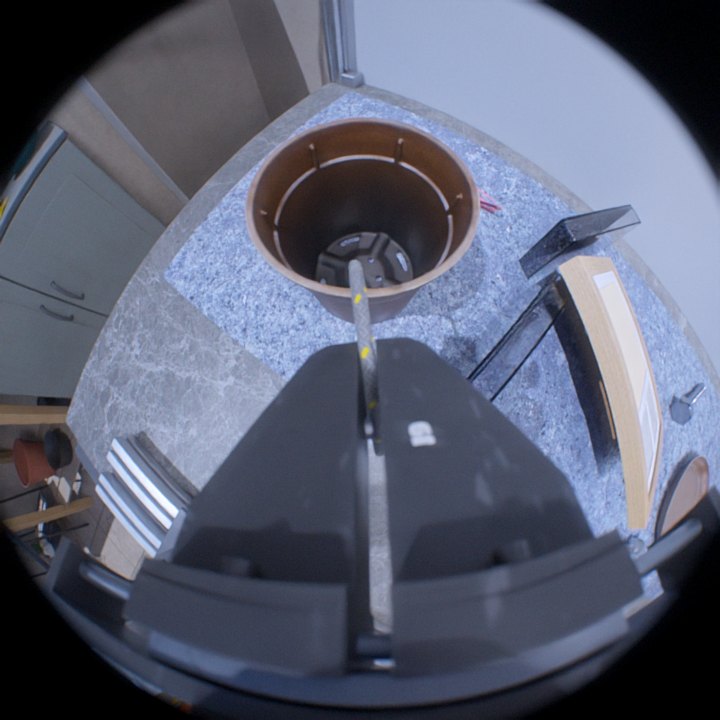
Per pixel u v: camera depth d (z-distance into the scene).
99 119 0.455
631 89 0.125
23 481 0.600
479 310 0.321
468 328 0.319
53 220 0.351
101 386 0.323
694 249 0.216
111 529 0.958
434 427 0.058
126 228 0.581
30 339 0.428
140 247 0.669
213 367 0.321
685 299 0.291
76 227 0.428
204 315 0.330
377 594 0.281
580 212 0.340
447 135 0.359
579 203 0.342
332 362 0.083
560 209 0.339
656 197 0.222
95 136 0.492
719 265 0.183
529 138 0.314
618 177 0.253
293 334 0.323
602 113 0.190
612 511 0.279
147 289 0.339
